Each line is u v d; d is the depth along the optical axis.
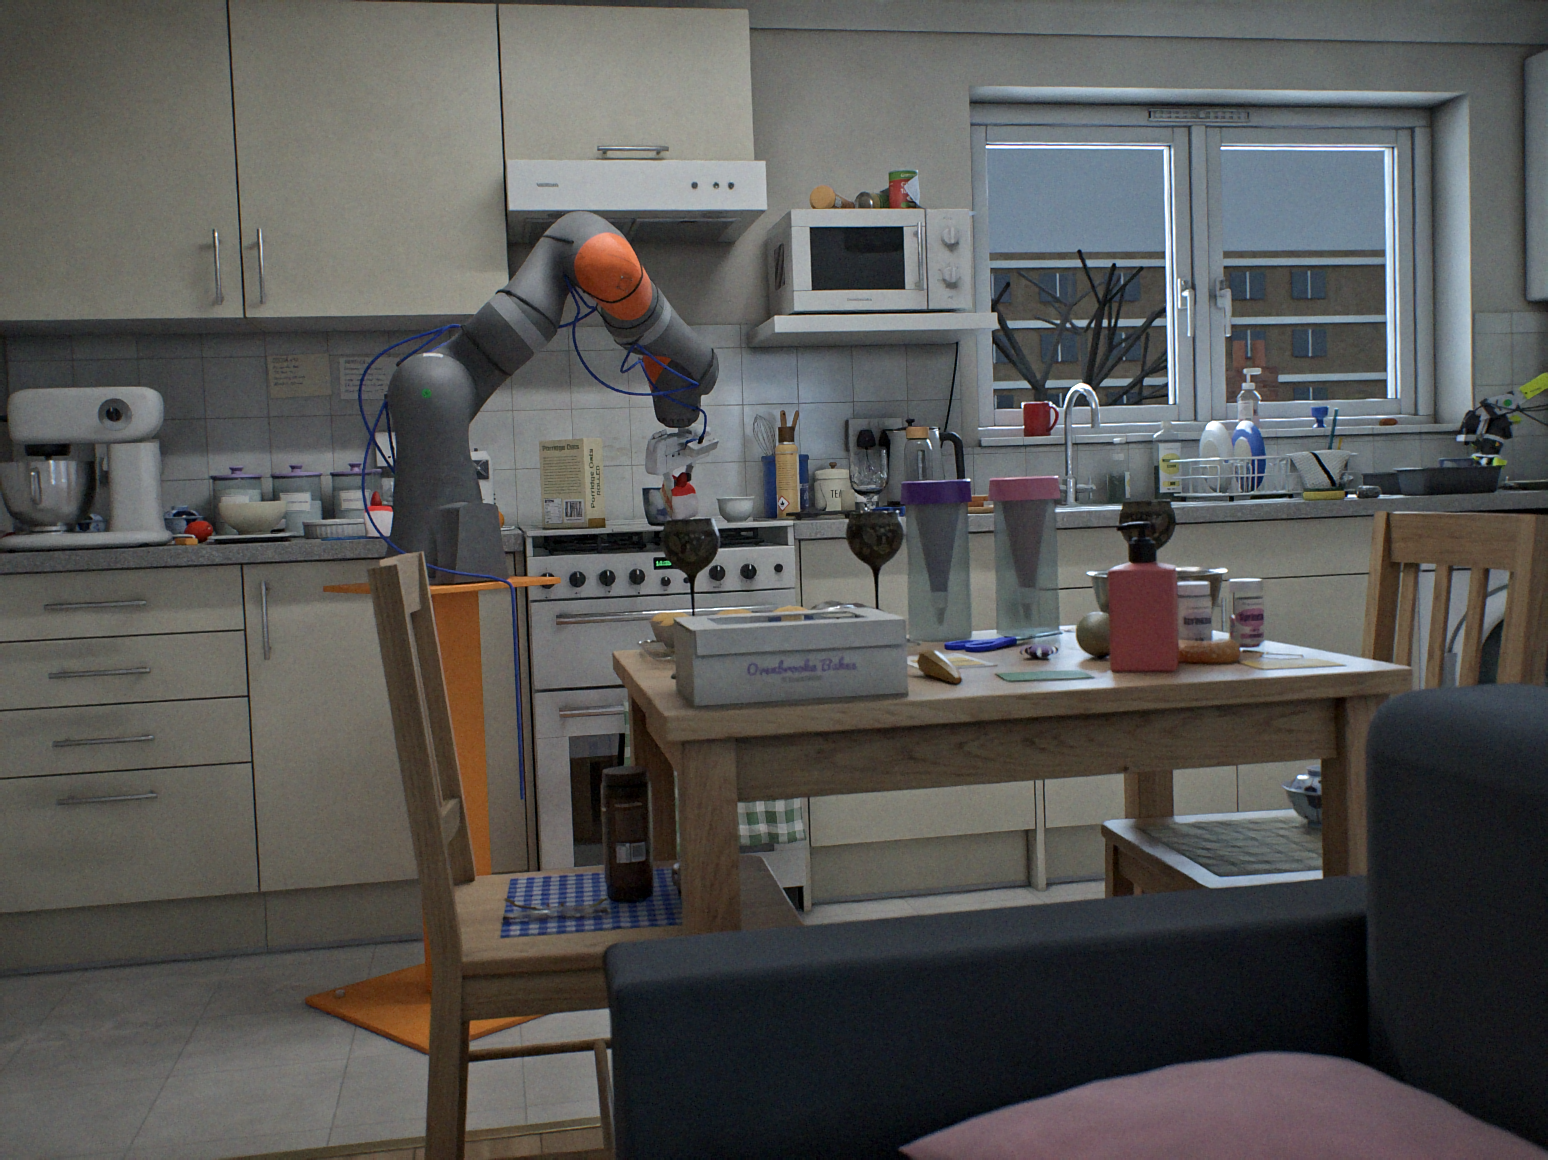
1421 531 2.296
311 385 3.817
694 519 1.936
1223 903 1.422
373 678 3.341
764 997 1.271
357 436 3.845
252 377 3.791
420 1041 2.762
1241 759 1.824
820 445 4.070
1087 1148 1.053
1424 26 4.333
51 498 3.245
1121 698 1.749
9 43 3.363
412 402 2.859
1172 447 4.177
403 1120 2.444
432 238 3.553
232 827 3.300
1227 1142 1.017
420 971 3.170
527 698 3.406
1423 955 1.244
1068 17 4.133
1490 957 1.160
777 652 1.702
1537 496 3.816
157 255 3.442
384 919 3.434
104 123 3.408
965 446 4.154
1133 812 2.450
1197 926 1.355
